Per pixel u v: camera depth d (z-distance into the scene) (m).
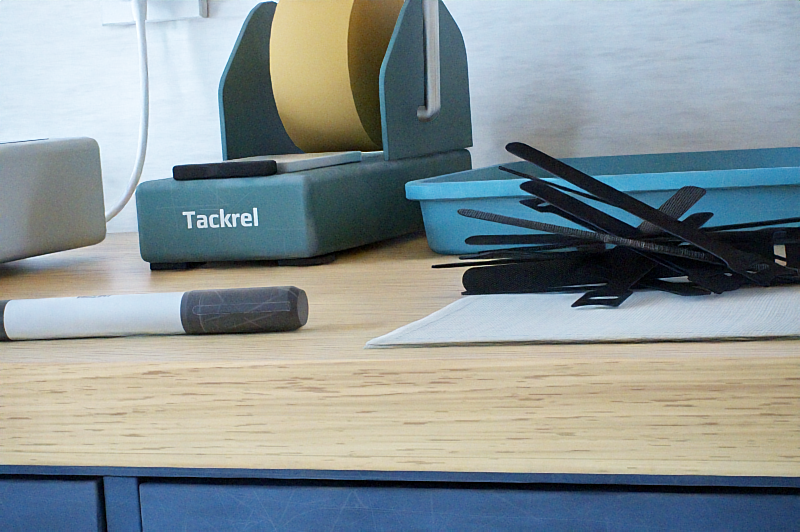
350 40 1.195
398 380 0.701
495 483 0.745
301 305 0.801
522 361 0.684
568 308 0.801
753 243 0.875
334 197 1.099
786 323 0.710
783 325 0.704
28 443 0.764
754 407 0.654
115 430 0.748
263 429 0.724
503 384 0.687
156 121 1.446
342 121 1.210
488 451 0.691
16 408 0.764
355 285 0.964
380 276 1.000
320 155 1.150
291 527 0.767
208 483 0.782
